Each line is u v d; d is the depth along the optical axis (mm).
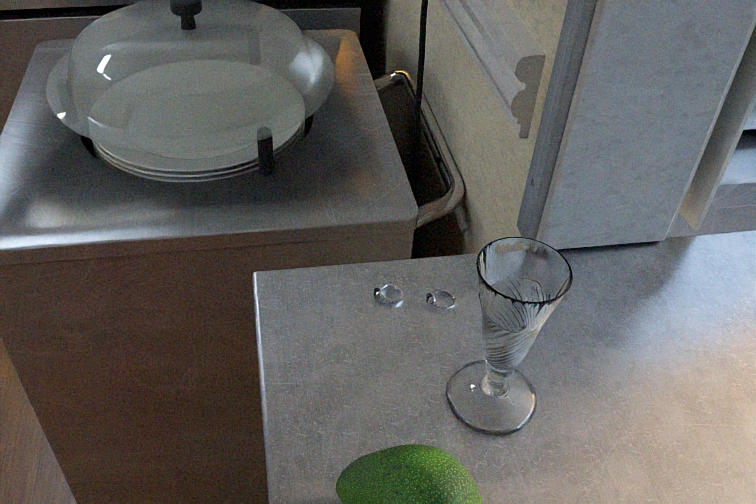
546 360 534
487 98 731
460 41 805
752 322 575
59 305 725
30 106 849
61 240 674
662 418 499
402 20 1081
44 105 852
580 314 572
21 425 1513
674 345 552
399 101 1148
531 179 601
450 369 523
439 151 872
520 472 462
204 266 726
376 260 763
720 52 517
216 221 707
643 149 566
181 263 718
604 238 626
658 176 588
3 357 1646
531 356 536
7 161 764
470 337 547
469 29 703
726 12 495
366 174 781
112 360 793
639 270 616
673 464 471
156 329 773
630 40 497
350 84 928
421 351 534
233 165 769
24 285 700
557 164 568
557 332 556
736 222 897
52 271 694
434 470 392
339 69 957
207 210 719
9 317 724
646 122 548
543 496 449
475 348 539
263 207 728
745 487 460
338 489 420
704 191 638
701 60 518
